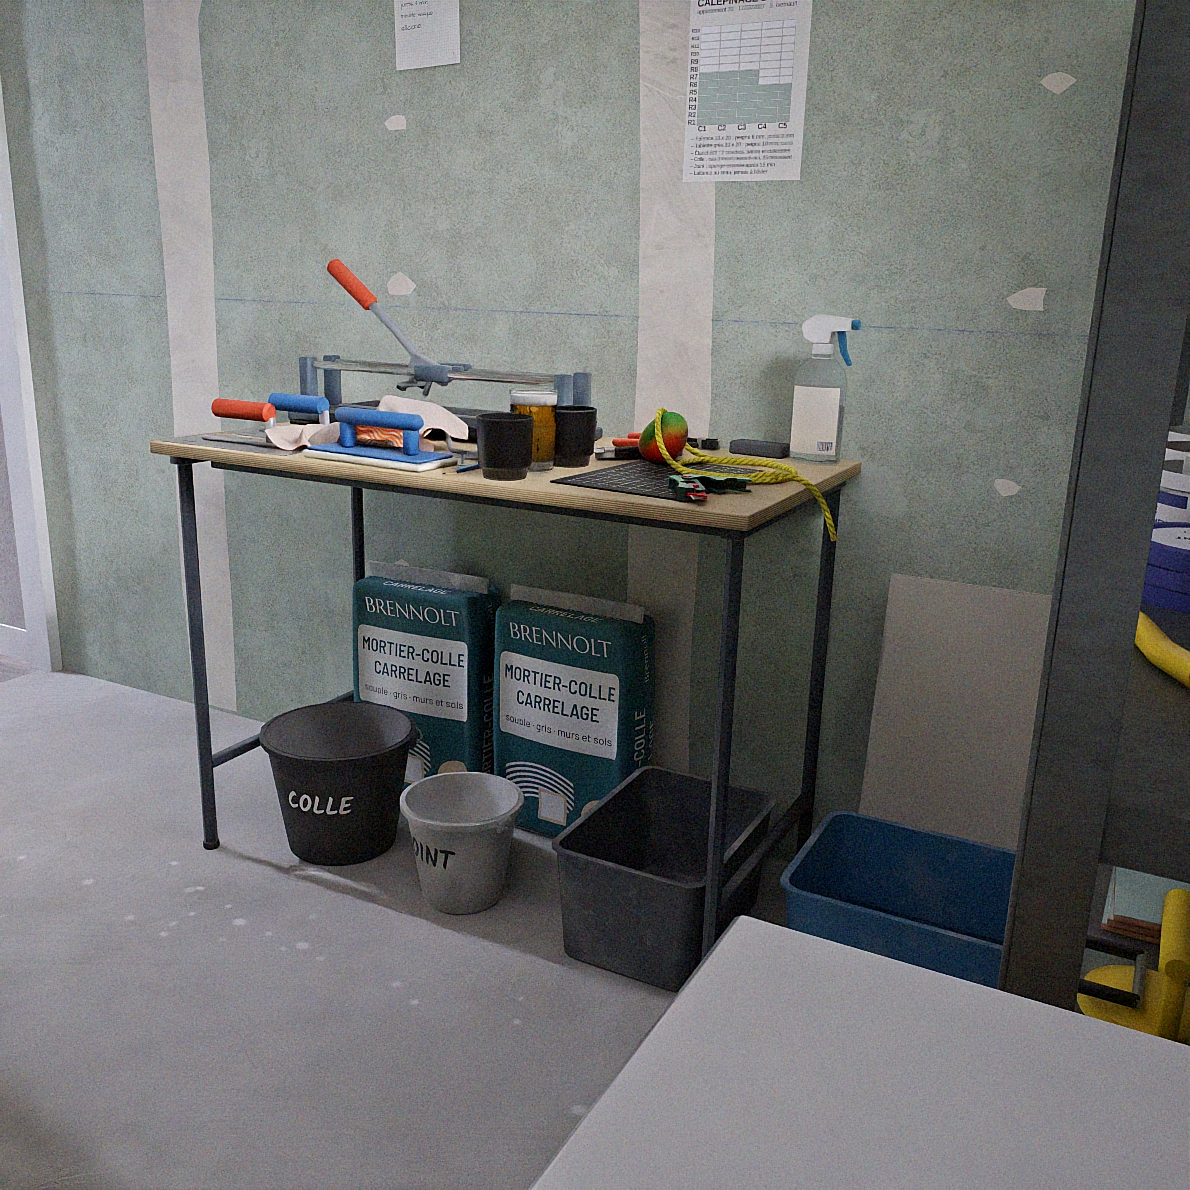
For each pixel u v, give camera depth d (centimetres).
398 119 220.3
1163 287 38.5
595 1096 153.1
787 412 196.7
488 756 231.1
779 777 213.4
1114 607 41.5
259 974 177.7
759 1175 26.1
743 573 207.5
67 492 291.7
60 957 180.7
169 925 190.3
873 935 158.1
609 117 200.0
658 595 216.8
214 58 238.1
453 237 220.5
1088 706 42.7
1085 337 172.1
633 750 210.2
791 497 159.4
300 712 222.8
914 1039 30.9
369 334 235.2
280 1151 142.2
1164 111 37.3
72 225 269.1
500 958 183.5
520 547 229.4
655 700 222.4
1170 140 37.4
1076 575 41.9
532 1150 143.4
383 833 212.9
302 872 208.1
